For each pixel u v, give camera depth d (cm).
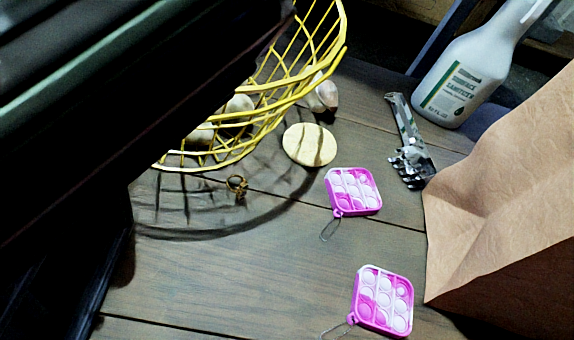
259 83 52.7
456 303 38.1
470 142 59.0
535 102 33.4
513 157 34.7
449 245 41.6
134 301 31.8
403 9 210.8
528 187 33.4
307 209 42.5
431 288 39.8
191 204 38.7
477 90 52.3
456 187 42.4
